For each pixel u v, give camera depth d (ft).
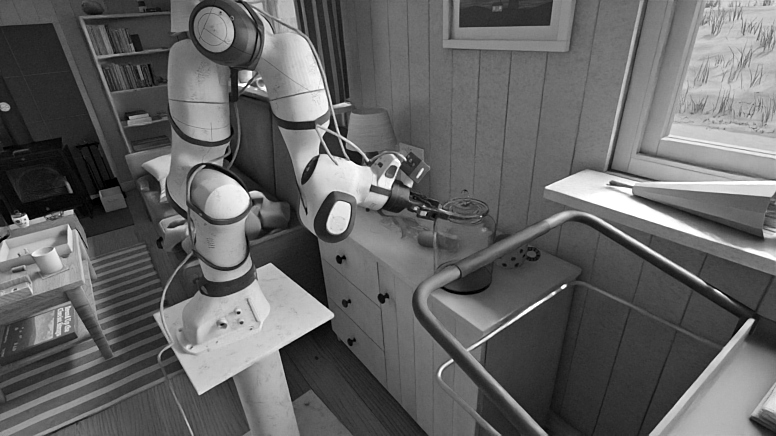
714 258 2.803
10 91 10.295
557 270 3.657
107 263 8.775
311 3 5.104
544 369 4.101
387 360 4.791
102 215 11.100
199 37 2.178
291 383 5.591
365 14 5.100
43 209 10.436
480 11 3.680
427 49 4.410
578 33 3.060
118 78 10.876
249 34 2.218
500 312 3.203
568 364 4.209
